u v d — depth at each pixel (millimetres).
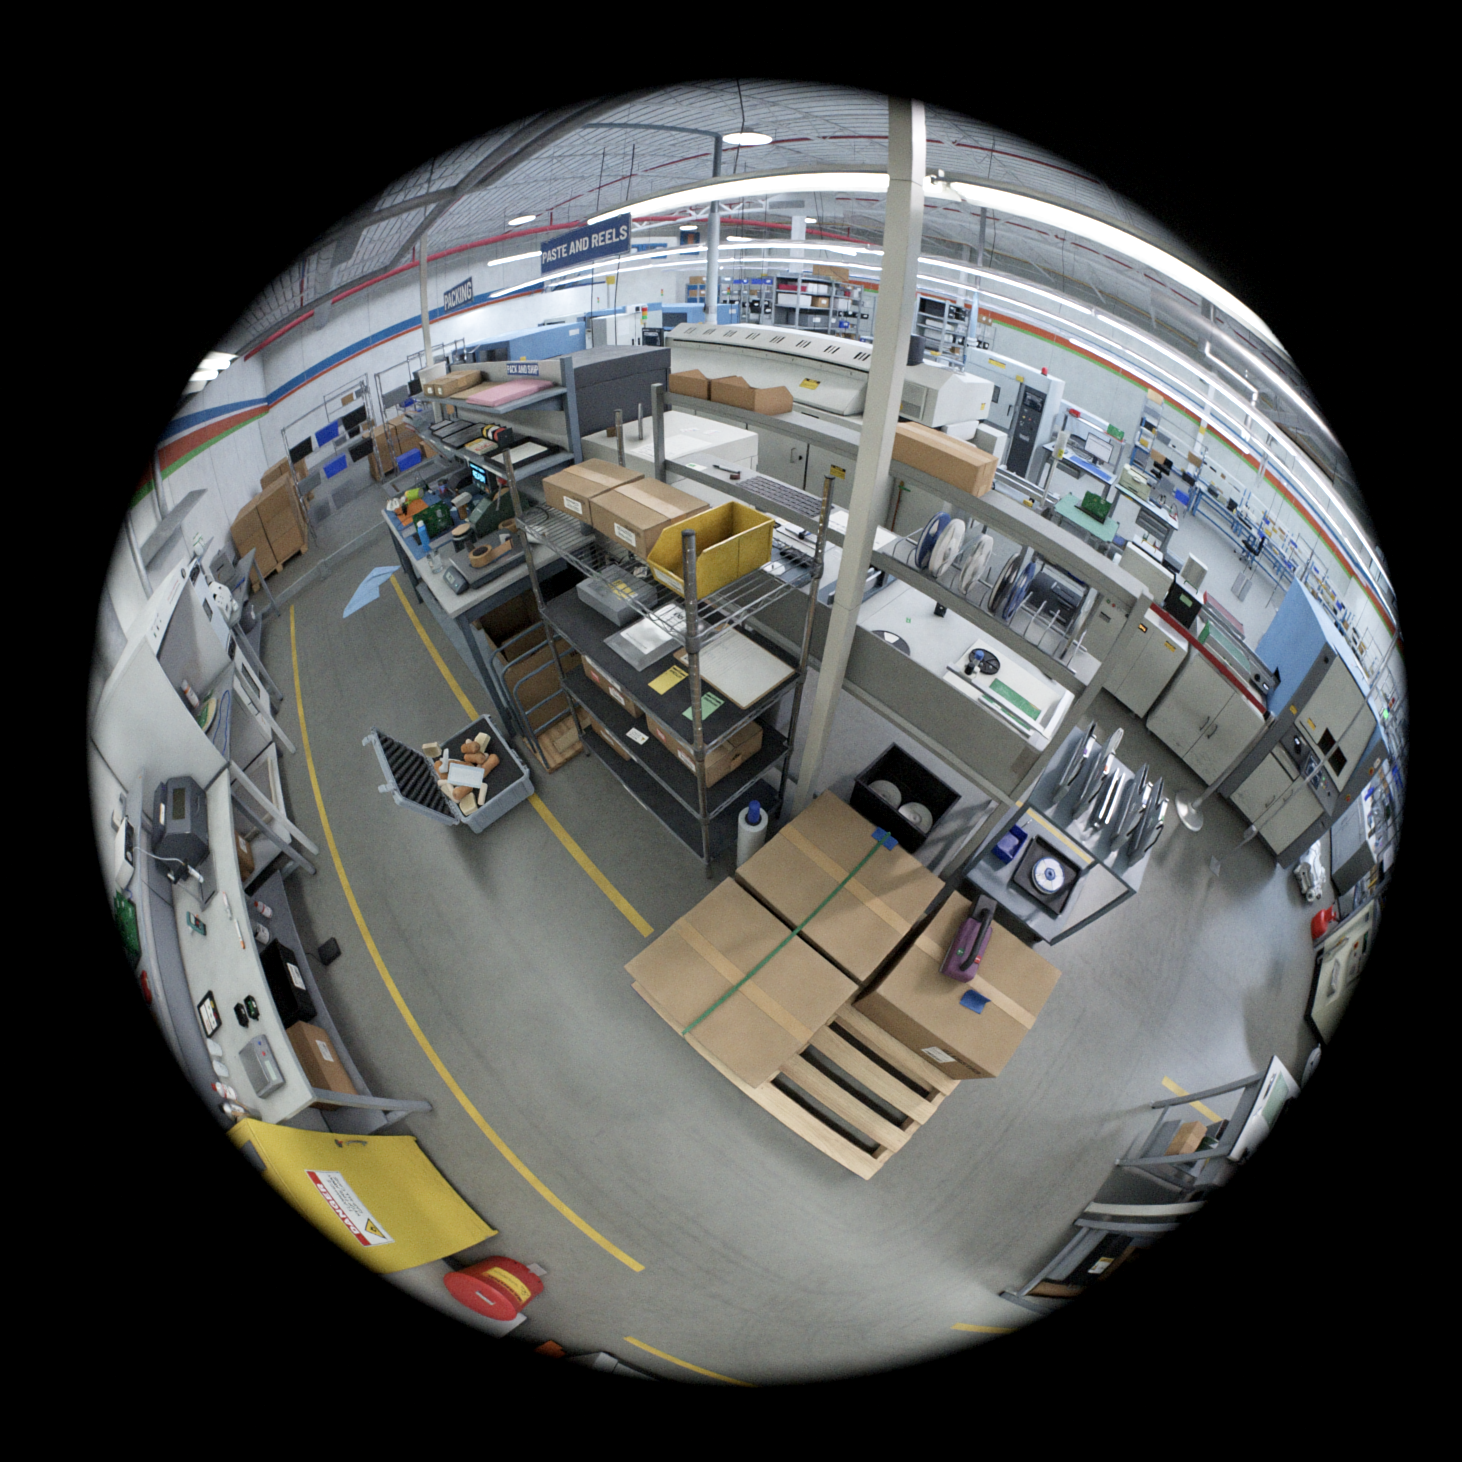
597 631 1678
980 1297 673
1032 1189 1122
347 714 2603
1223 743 2172
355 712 2616
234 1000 700
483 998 1710
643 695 1507
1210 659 1844
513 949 1870
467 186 618
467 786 2116
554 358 1981
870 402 869
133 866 451
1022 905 1907
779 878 1645
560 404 1625
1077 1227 848
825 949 1497
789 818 2335
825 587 1904
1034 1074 1528
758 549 1195
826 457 3224
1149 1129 1139
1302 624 1531
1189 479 5690
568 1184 1224
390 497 2667
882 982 1432
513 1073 1521
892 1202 1212
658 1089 1560
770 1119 1497
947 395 2641
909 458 1047
